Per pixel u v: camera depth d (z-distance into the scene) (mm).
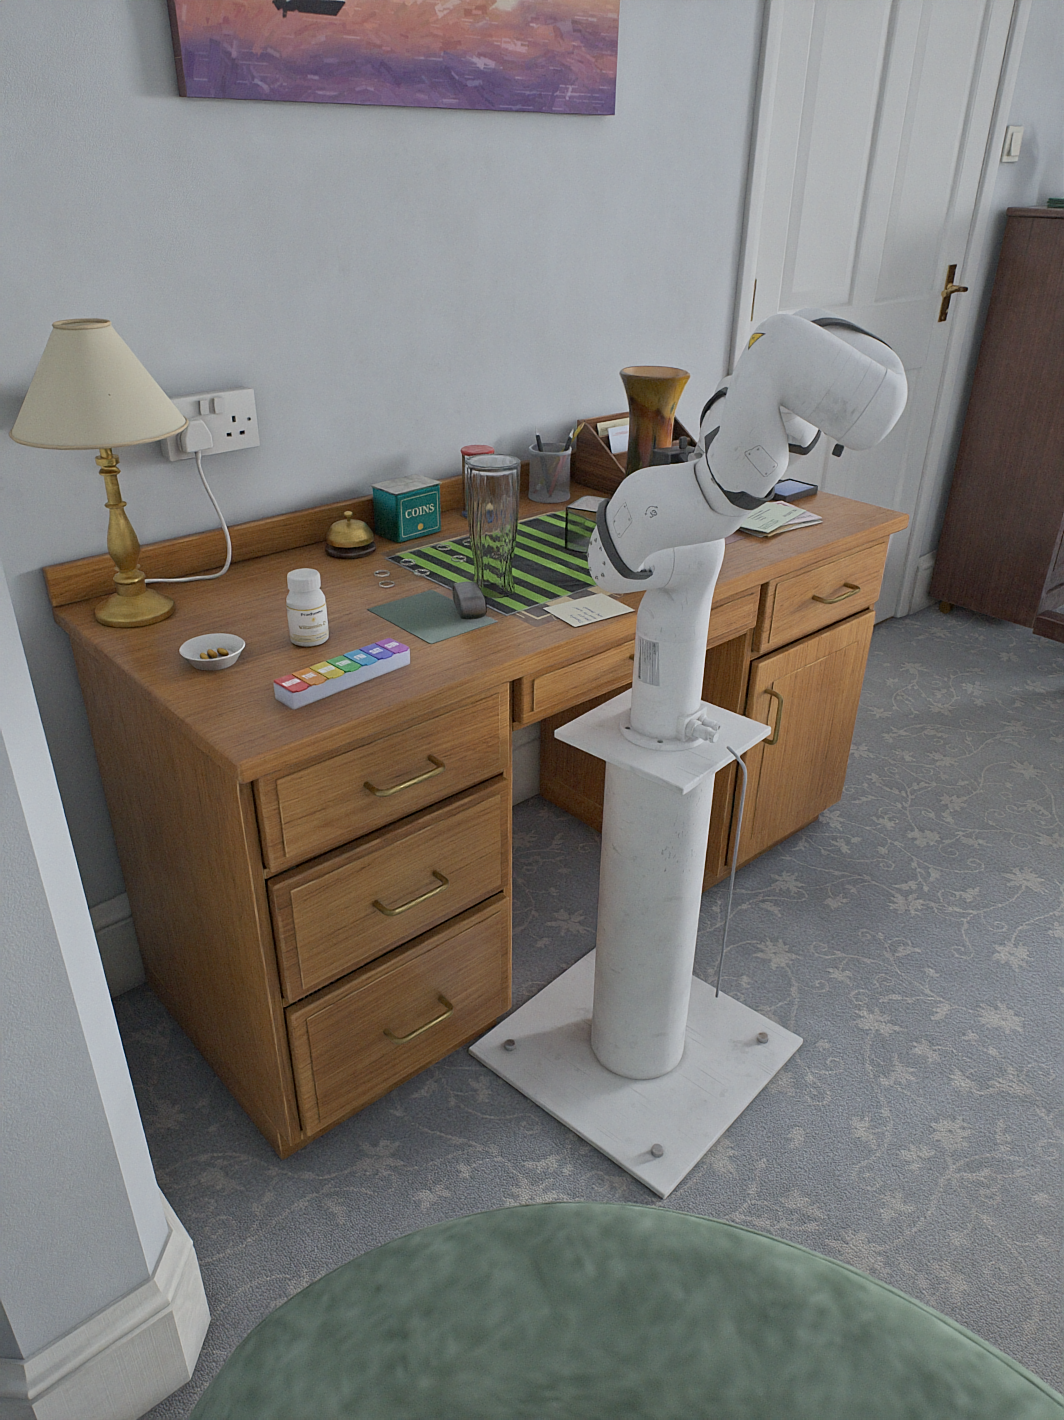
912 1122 1603
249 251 1522
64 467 1459
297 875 1268
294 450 1691
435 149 1662
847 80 2269
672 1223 649
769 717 1894
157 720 1326
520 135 1758
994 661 3080
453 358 1834
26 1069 964
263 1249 1408
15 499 1432
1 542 1440
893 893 2103
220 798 1233
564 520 1883
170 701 1251
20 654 854
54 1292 1088
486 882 1515
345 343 1682
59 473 1458
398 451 1829
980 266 2921
